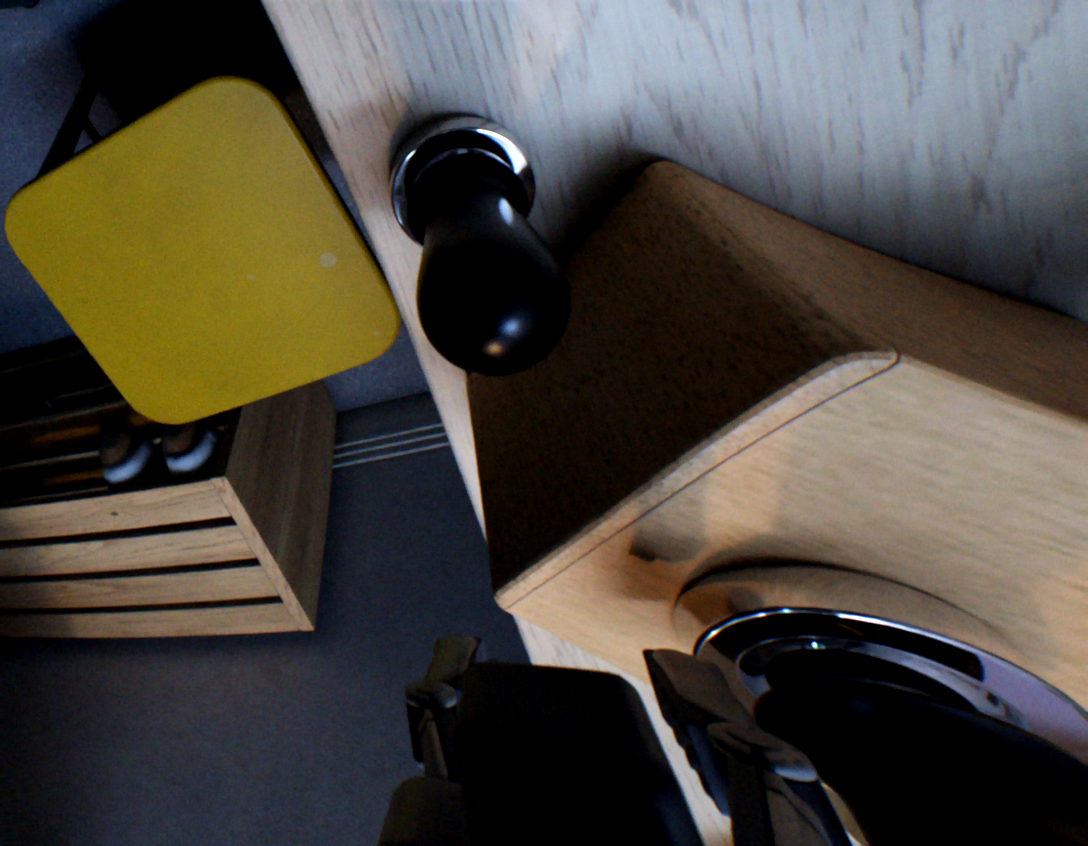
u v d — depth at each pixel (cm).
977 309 17.0
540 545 17.9
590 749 7.4
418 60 22.9
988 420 12.3
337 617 86.5
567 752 7.5
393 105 23.9
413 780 10.3
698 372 15.4
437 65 22.7
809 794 11.2
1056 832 12.0
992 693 13.6
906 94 18.2
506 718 8.2
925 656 13.7
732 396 14.3
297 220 57.8
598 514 16.4
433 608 79.9
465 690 9.2
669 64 19.8
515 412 22.5
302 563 87.3
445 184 21.6
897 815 12.6
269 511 83.6
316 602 87.4
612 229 21.5
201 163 58.6
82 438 109.6
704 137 20.4
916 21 17.5
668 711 13.8
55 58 109.1
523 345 16.0
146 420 103.0
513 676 9.3
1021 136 18.0
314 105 25.1
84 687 97.5
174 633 94.8
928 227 19.4
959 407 12.3
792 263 15.4
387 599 84.7
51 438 112.2
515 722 8.1
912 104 18.3
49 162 77.1
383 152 24.8
